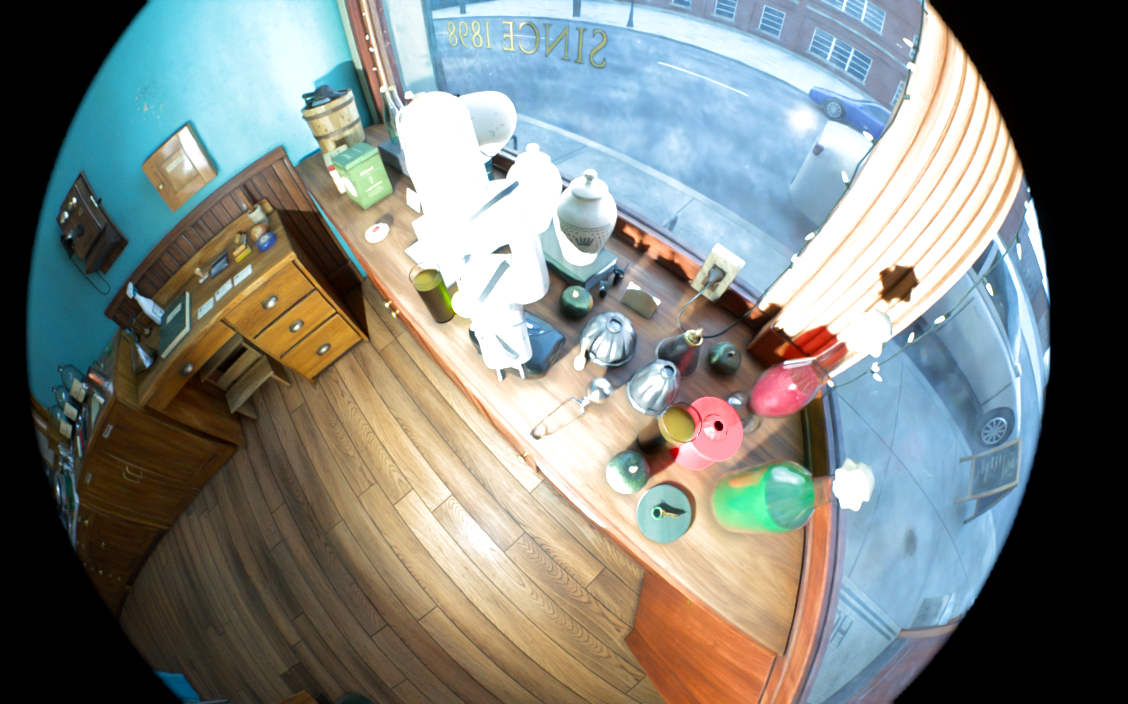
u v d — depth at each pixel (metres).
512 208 0.338
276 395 1.525
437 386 1.579
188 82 0.502
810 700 0.499
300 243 1.473
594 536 1.207
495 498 1.295
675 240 0.698
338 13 0.802
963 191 0.122
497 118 0.371
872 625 0.656
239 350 1.475
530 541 1.198
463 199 0.326
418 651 0.912
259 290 1.005
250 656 0.678
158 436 0.816
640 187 2.504
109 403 0.512
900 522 0.978
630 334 0.564
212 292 0.954
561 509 1.272
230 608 0.820
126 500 0.618
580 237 0.572
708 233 2.204
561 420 0.542
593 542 1.194
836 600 0.278
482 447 1.418
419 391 1.564
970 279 0.927
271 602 0.918
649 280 0.710
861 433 1.340
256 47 0.653
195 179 0.769
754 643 0.312
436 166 0.304
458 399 1.543
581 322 0.649
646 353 0.610
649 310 0.642
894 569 0.819
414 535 1.197
